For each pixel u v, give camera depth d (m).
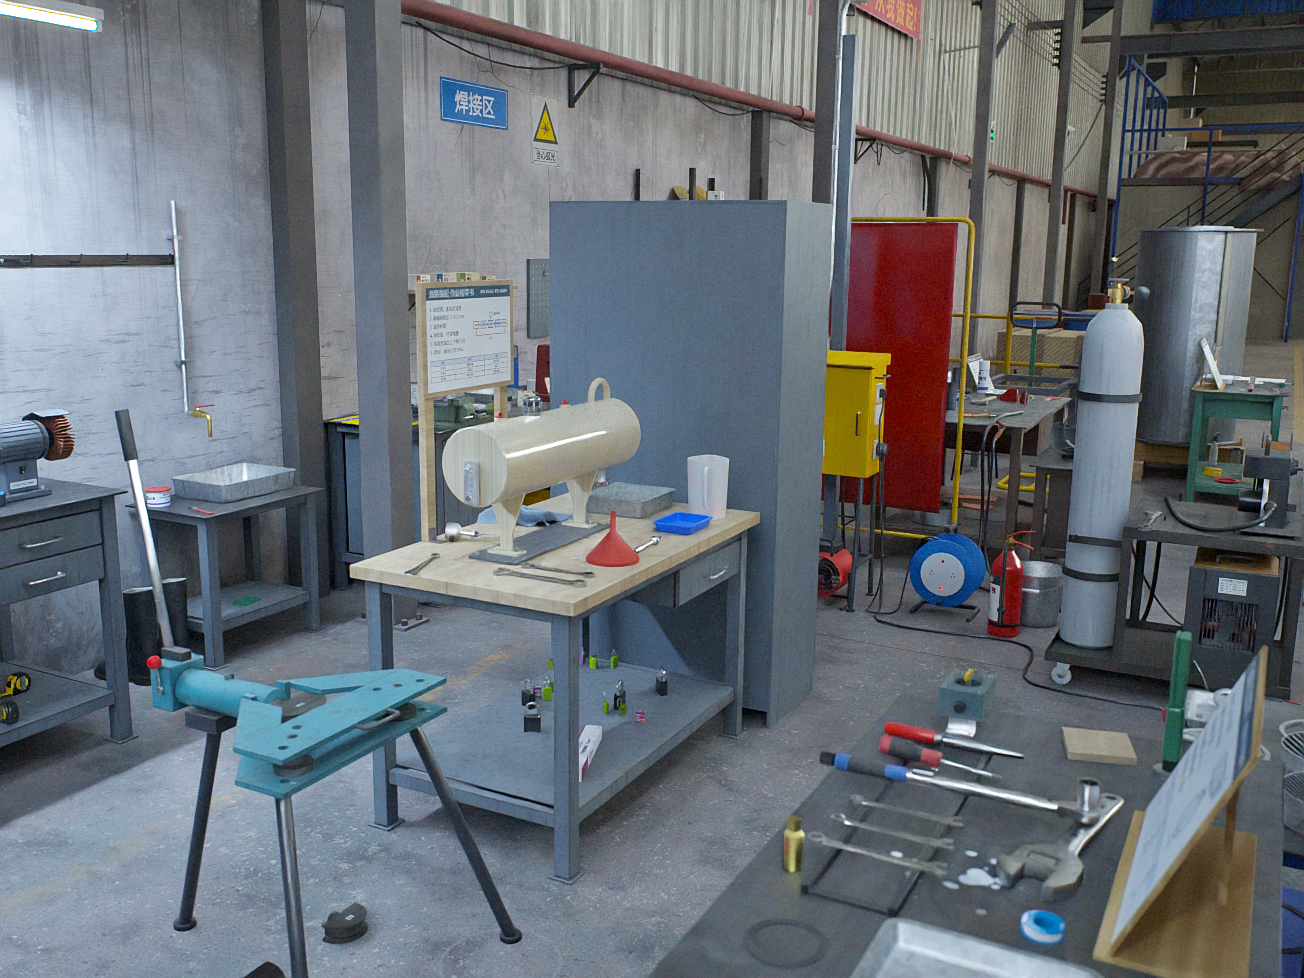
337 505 5.758
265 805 3.603
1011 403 6.960
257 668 4.750
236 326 5.191
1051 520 6.087
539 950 2.883
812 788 3.762
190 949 2.869
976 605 5.708
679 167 8.714
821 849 1.749
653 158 8.353
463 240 6.544
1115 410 4.569
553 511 4.016
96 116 4.490
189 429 5.023
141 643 4.512
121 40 4.551
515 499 3.383
